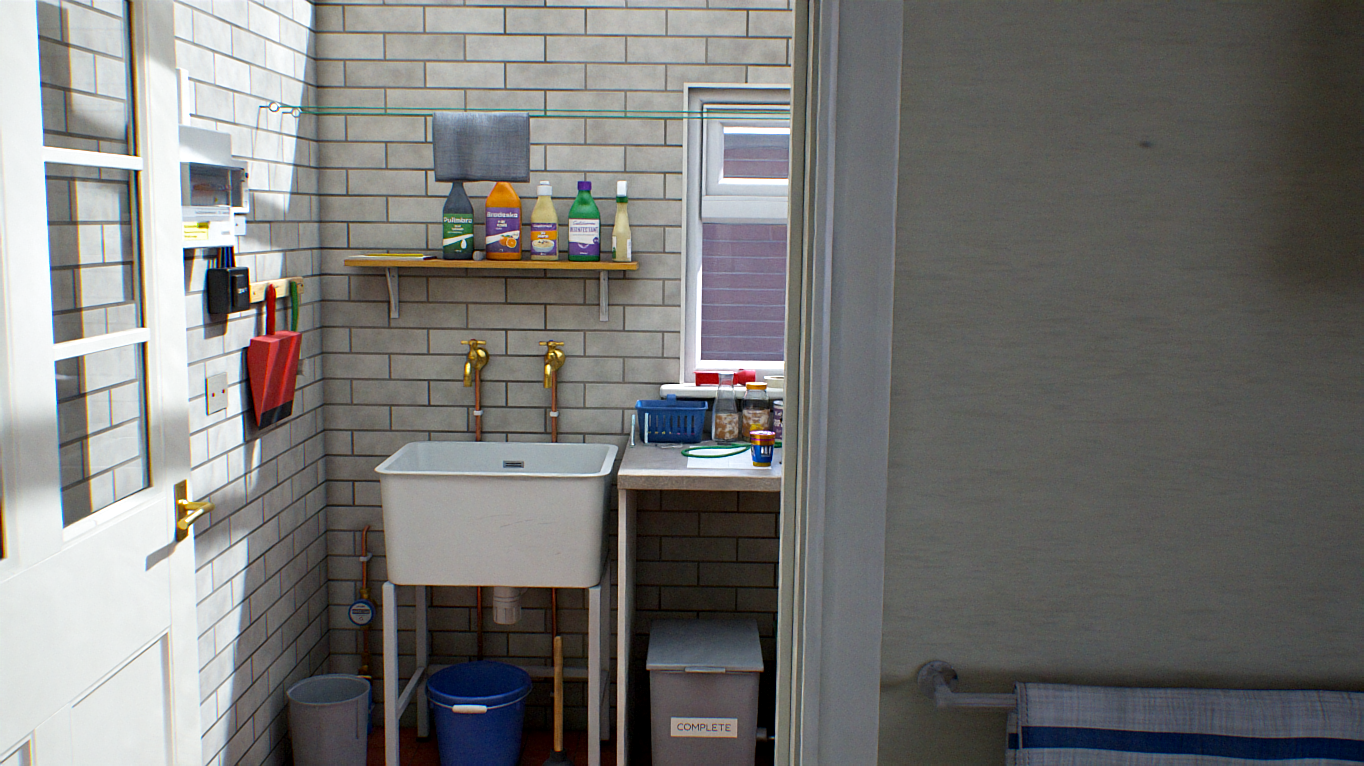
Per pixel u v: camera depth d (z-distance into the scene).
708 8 3.488
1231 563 1.097
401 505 3.184
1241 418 1.080
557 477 3.166
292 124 3.323
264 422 3.041
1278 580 1.098
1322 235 1.059
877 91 1.030
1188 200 1.057
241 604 2.999
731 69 3.508
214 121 2.787
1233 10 1.037
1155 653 1.108
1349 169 1.052
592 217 3.465
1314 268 1.063
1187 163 1.053
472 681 3.569
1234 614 1.103
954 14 1.040
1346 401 1.077
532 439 3.650
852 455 1.070
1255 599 1.101
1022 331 1.073
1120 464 1.087
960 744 1.121
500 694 3.568
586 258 3.478
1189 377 1.076
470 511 3.185
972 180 1.057
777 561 3.688
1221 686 1.111
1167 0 1.036
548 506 3.180
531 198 3.561
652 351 3.613
